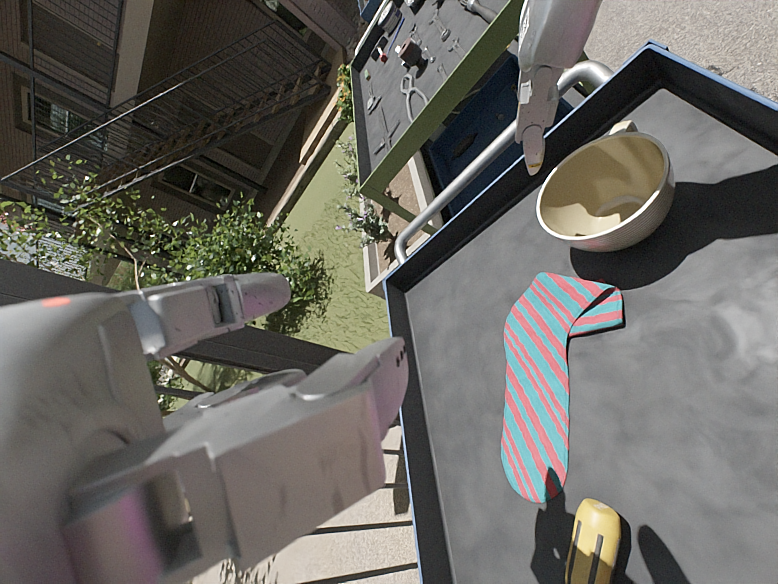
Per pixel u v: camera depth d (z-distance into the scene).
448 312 0.506
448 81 0.627
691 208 0.299
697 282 0.278
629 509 0.264
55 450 0.051
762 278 0.248
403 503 1.461
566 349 0.345
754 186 0.269
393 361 0.105
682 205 0.305
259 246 2.852
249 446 0.060
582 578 0.246
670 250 0.301
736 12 1.053
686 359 0.267
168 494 0.067
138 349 0.093
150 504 0.059
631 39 1.330
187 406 0.147
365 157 0.933
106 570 0.053
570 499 0.298
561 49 0.205
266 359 1.060
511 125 0.460
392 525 1.044
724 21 1.072
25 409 0.051
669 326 0.283
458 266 0.523
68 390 0.060
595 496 0.284
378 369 0.094
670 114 0.341
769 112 0.245
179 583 0.060
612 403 0.297
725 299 0.260
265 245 2.946
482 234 0.504
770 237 0.252
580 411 0.315
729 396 0.241
